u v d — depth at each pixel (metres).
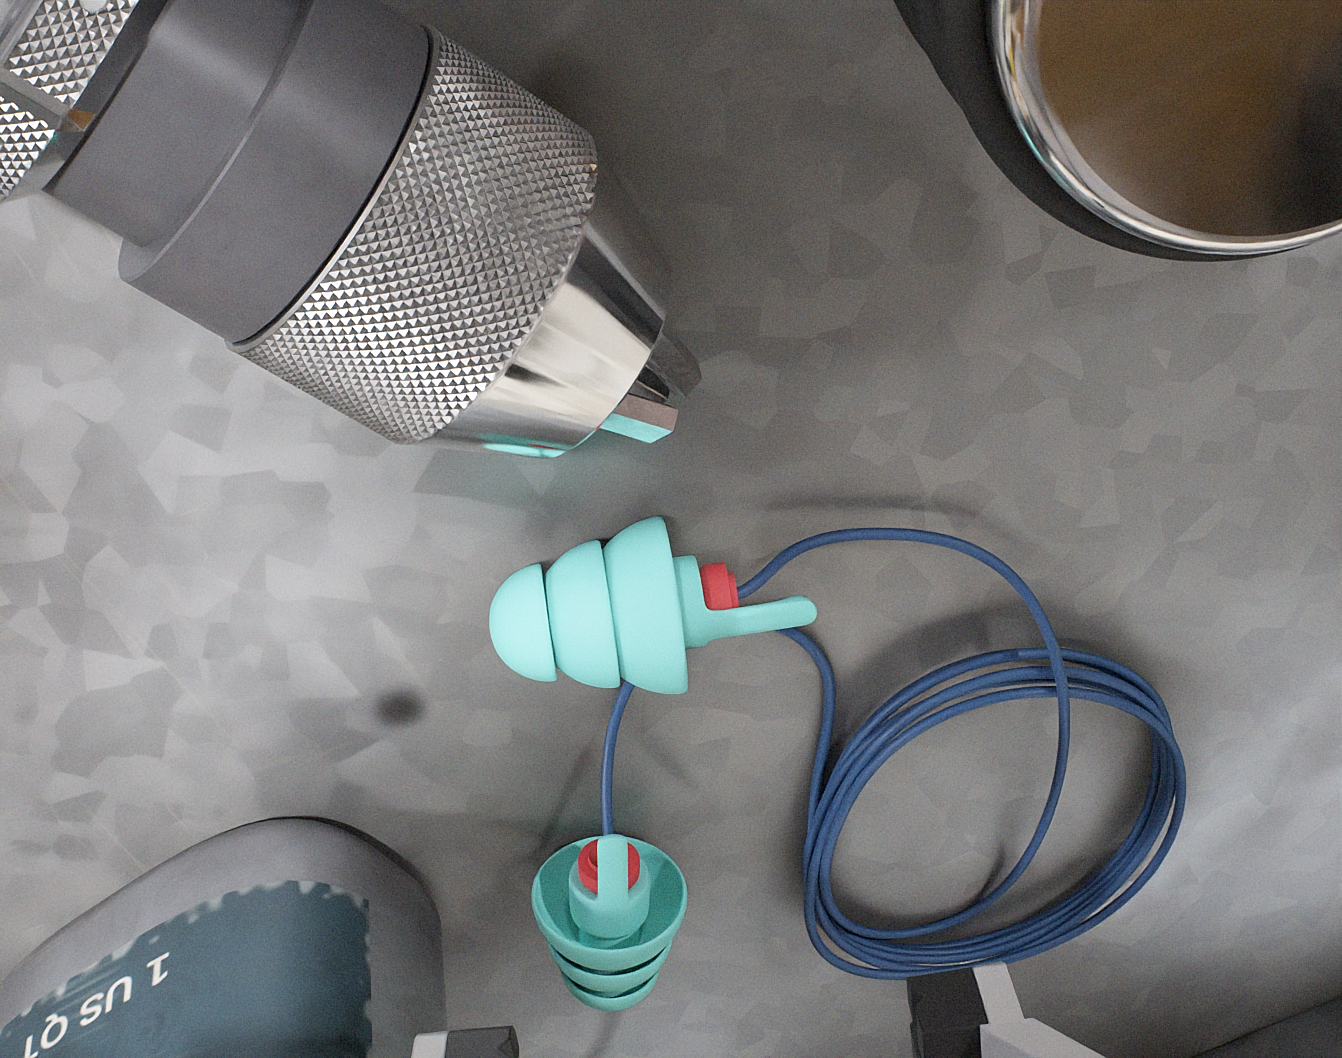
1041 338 0.310
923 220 0.294
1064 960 0.417
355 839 0.354
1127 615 0.353
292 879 0.338
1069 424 0.322
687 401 0.309
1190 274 0.306
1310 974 0.436
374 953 0.335
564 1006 0.403
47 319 0.284
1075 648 0.356
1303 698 0.374
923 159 0.287
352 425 0.303
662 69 0.272
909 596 0.342
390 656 0.335
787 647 0.346
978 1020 0.252
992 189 0.292
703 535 0.327
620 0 0.264
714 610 0.309
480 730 0.349
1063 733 0.351
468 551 0.322
